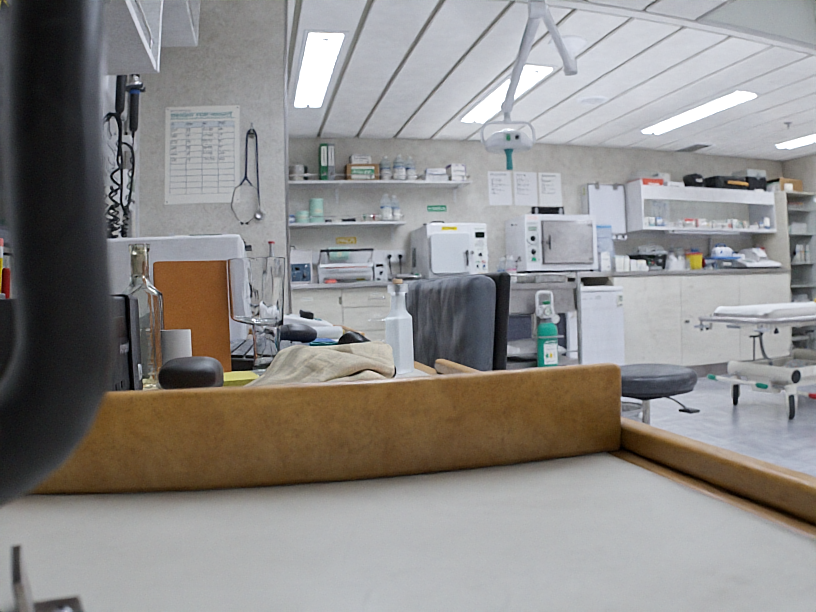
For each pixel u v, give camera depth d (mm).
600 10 2783
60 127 121
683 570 192
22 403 120
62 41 120
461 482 311
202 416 301
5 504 266
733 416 3779
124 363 534
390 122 4804
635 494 275
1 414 119
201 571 207
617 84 3916
